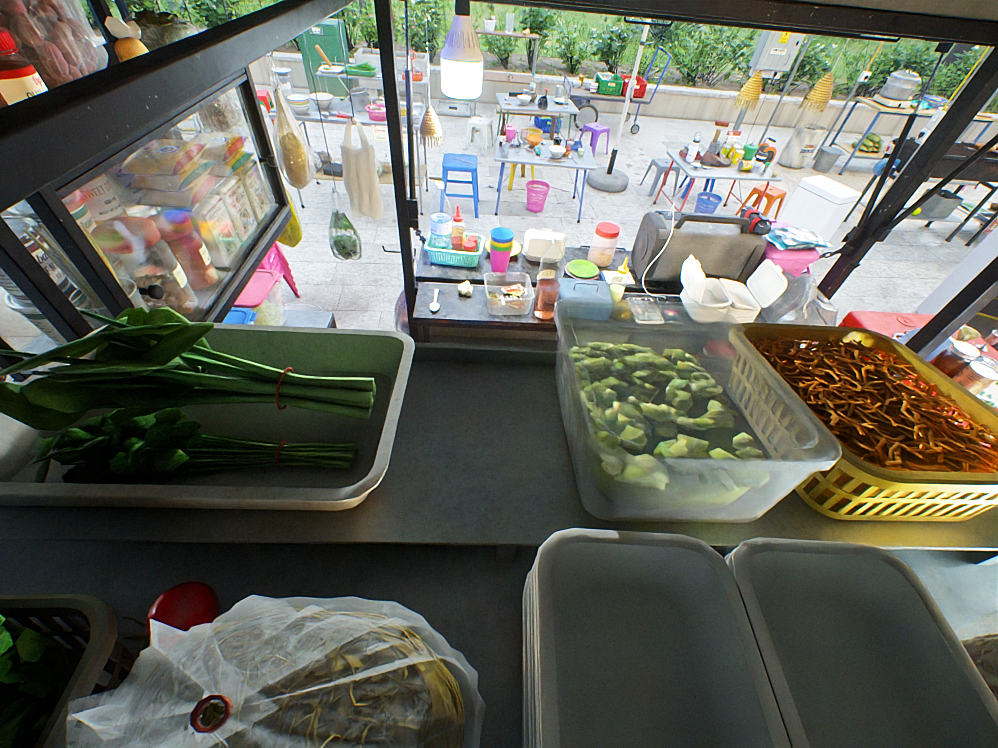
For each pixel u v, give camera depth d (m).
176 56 0.348
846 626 0.278
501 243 1.654
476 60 1.266
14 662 0.229
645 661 0.256
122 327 0.358
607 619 0.270
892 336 1.658
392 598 0.349
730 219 1.636
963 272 3.101
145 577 0.345
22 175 0.231
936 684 0.246
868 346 0.504
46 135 0.244
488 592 0.357
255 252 0.972
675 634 0.267
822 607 0.285
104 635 0.252
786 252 1.688
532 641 0.256
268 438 0.406
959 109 1.288
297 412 0.437
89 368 0.319
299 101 3.267
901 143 1.440
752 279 1.680
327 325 1.355
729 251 1.692
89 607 0.260
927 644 0.255
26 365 0.329
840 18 1.124
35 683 0.237
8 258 0.424
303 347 0.485
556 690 0.219
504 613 0.347
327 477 0.376
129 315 0.408
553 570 0.265
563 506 0.372
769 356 0.453
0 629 0.213
